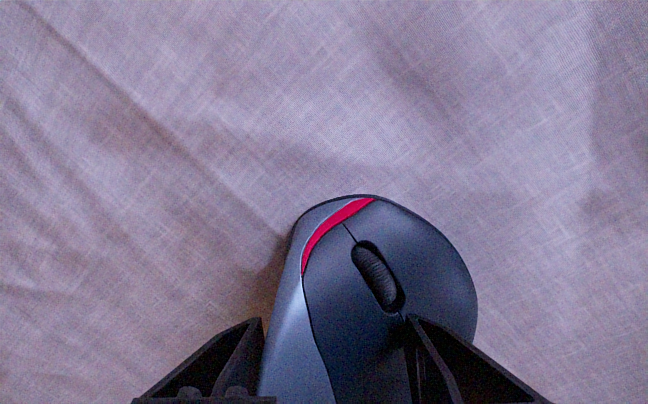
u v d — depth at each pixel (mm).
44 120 128
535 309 136
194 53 108
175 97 116
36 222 154
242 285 154
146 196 138
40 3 108
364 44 100
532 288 132
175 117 120
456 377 100
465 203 119
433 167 115
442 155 112
